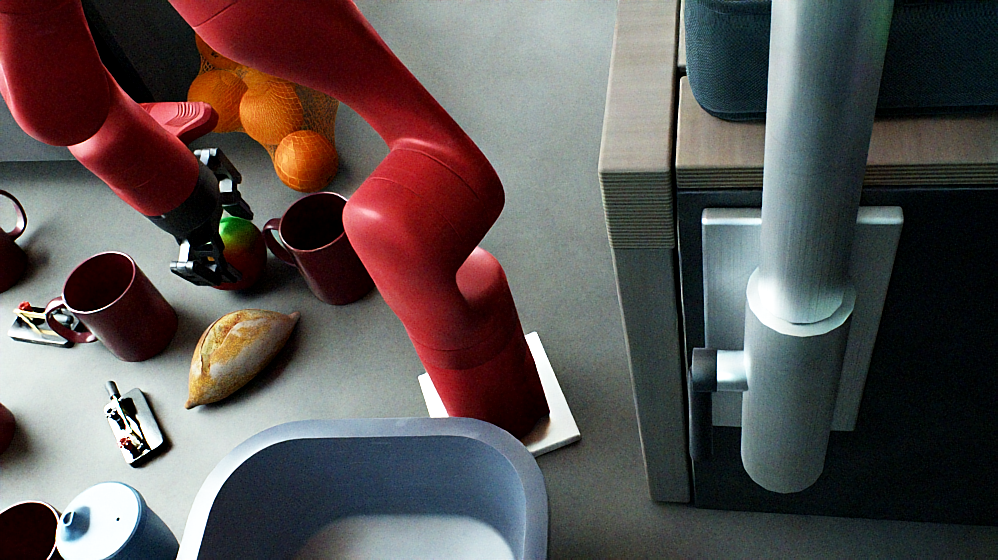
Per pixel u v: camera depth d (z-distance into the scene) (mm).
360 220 645
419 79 1234
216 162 973
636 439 878
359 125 1202
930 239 498
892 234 481
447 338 733
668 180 490
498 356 778
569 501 854
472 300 718
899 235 482
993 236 489
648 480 799
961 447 674
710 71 461
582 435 890
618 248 542
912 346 580
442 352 755
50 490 961
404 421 794
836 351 486
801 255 425
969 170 456
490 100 1186
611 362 931
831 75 340
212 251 963
